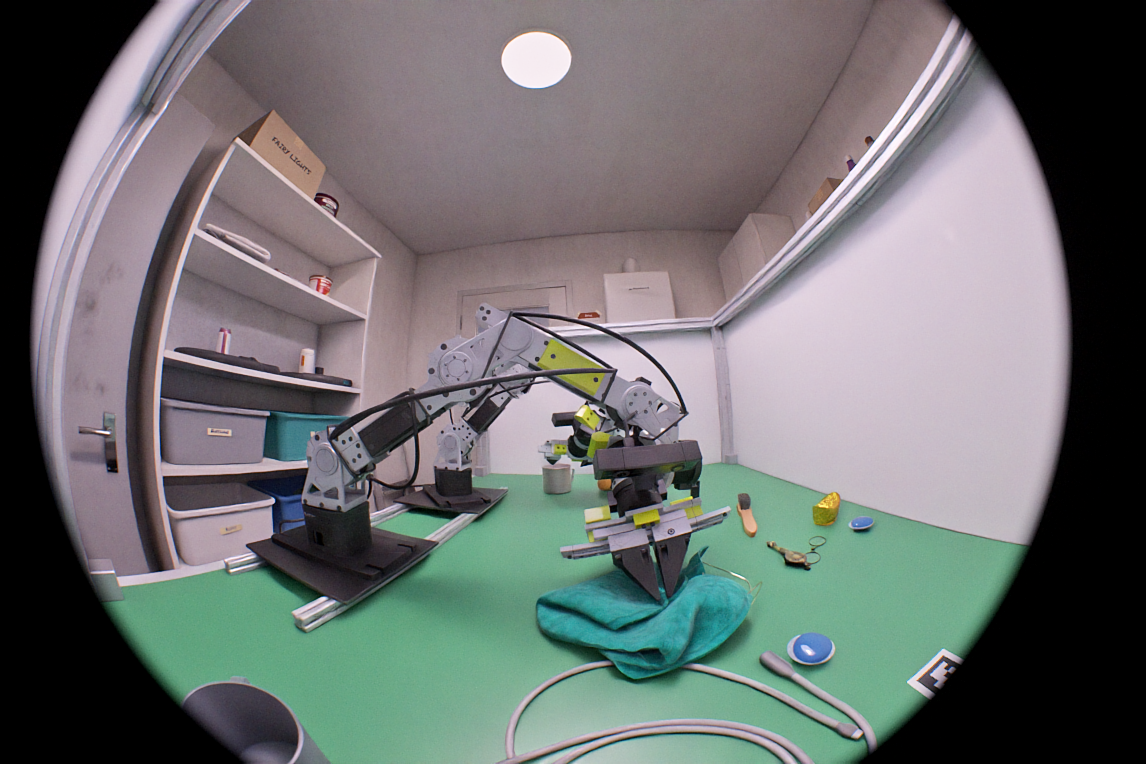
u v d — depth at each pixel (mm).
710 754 54
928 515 176
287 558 258
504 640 222
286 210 865
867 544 226
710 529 470
